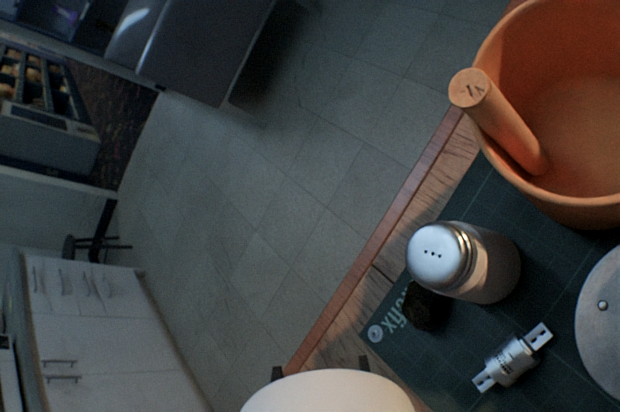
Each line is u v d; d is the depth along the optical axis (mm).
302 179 1719
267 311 1725
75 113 4154
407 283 331
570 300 243
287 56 1945
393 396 137
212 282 2026
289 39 1962
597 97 241
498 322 275
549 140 263
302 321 1584
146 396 1633
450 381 290
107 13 2282
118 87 3738
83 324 1792
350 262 1481
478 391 273
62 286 1876
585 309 193
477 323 285
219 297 1967
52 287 1875
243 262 1886
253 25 1622
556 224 258
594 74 238
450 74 1324
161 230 2493
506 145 212
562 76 250
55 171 3397
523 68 235
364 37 1622
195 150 2373
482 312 284
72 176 3607
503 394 260
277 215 1784
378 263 357
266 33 2112
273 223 1793
